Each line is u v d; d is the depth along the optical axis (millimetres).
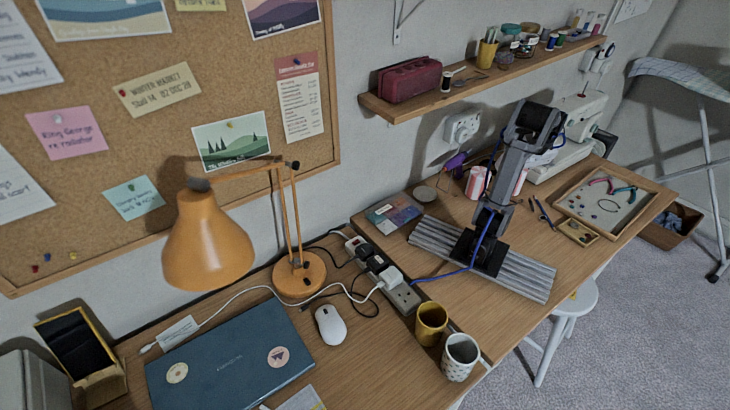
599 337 1656
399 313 911
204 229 500
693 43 1852
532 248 1077
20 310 696
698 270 1949
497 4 1025
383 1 792
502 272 973
